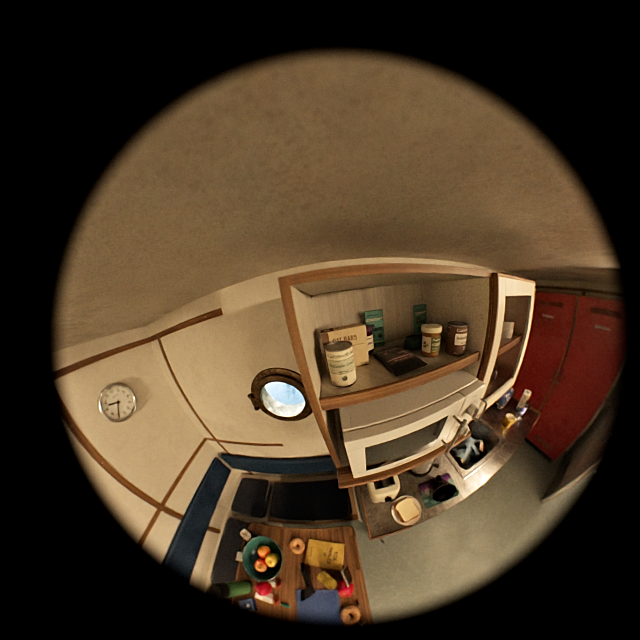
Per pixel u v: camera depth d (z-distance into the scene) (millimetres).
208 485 438
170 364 493
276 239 235
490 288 243
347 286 375
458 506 456
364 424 268
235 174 61
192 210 74
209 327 489
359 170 93
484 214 125
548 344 485
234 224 140
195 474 417
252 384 580
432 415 246
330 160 76
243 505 505
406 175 94
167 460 287
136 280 97
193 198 60
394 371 339
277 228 195
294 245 288
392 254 464
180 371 516
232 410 622
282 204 135
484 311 277
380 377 348
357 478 305
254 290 482
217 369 547
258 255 285
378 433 239
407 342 464
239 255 248
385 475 297
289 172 83
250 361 558
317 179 103
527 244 150
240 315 500
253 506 522
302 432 713
